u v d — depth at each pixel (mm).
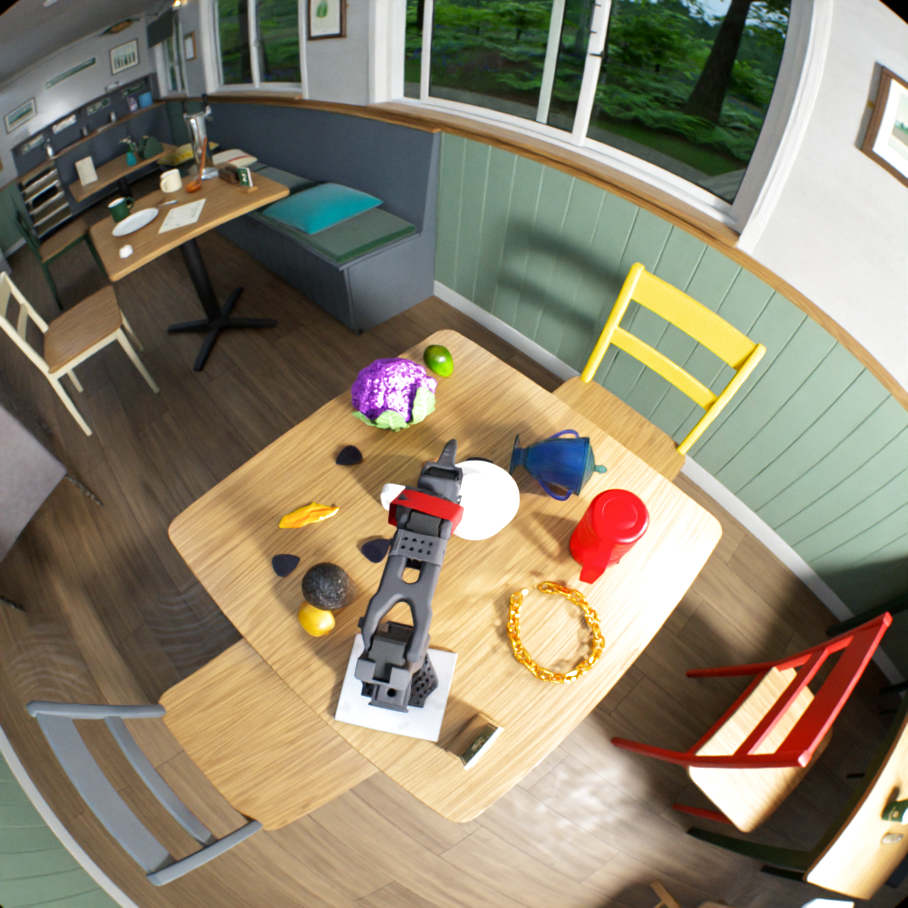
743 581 1447
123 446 1628
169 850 806
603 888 839
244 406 1750
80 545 1387
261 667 855
